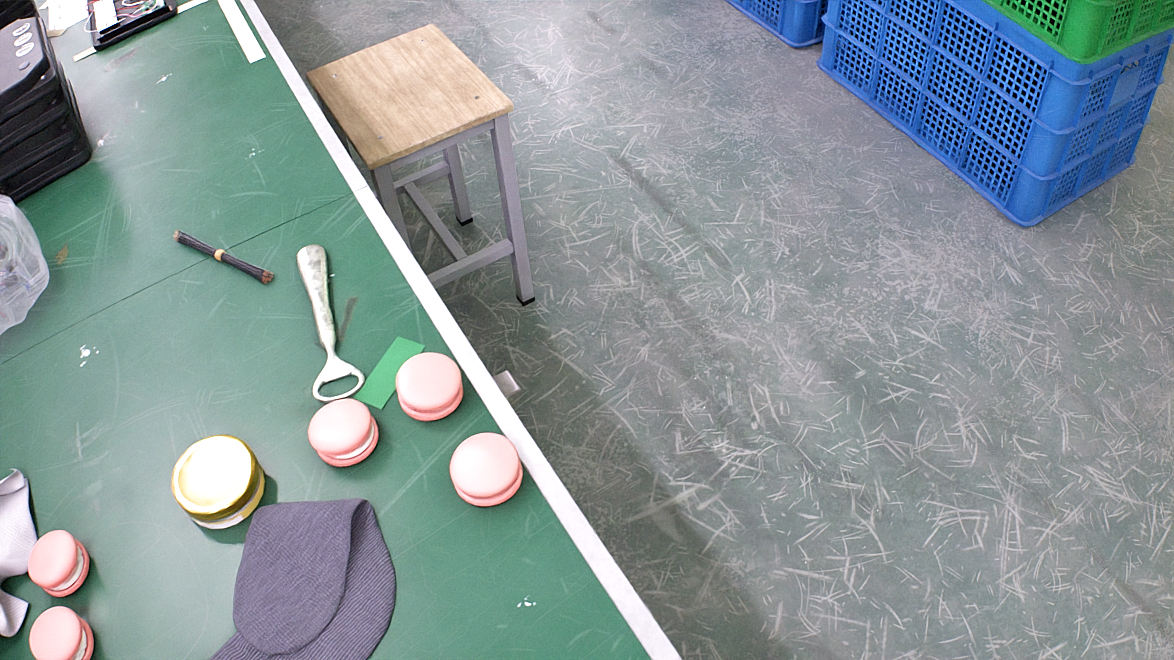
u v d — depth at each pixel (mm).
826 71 2071
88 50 975
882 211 1782
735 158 1902
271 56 912
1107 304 1599
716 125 1977
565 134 1981
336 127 1490
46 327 682
